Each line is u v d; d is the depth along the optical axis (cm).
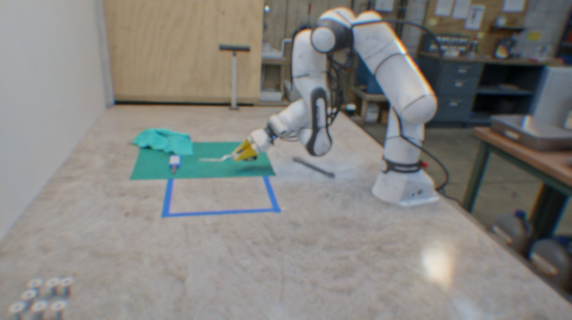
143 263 87.9
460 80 471.3
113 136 160.6
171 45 200.0
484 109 563.9
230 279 84.9
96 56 180.1
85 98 161.4
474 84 477.3
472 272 93.3
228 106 212.2
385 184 123.6
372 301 81.7
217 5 196.3
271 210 113.6
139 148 150.6
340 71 491.4
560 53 553.9
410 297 83.7
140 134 154.4
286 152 157.6
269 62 436.2
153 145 150.3
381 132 465.8
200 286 82.3
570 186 147.8
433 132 480.7
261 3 199.8
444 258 97.8
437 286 87.7
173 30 197.2
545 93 503.2
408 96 105.7
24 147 104.9
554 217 225.5
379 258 95.8
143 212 107.8
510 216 202.0
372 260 94.8
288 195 123.1
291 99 447.2
